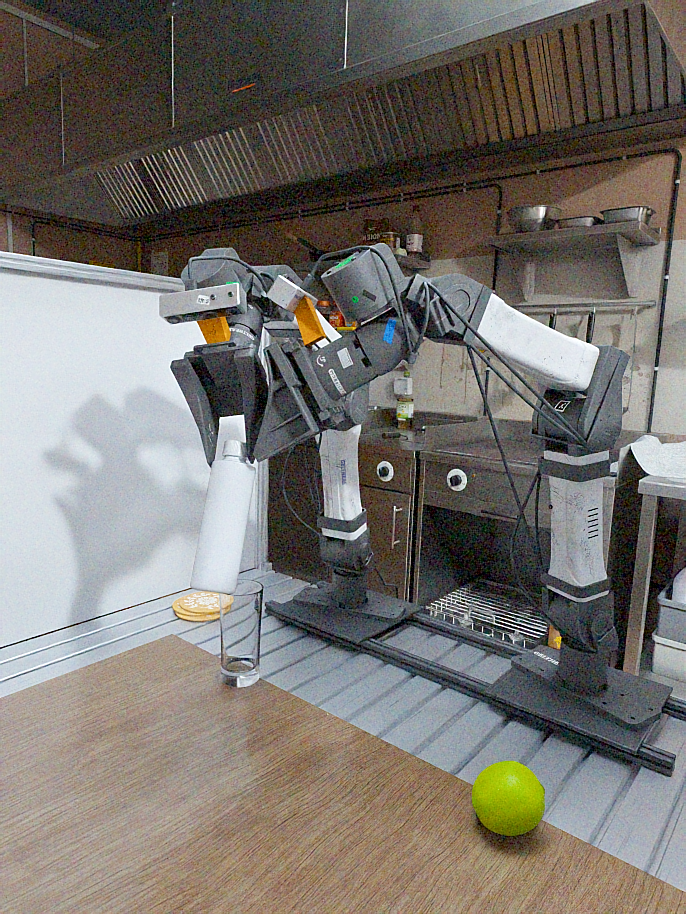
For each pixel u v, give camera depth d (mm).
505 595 2747
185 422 1195
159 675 903
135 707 819
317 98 2089
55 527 1020
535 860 589
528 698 833
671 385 2418
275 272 771
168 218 4000
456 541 2598
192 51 2420
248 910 524
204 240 4082
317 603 1107
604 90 2241
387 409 3110
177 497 1203
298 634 1061
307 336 655
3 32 3670
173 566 1216
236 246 3895
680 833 634
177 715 804
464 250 2916
